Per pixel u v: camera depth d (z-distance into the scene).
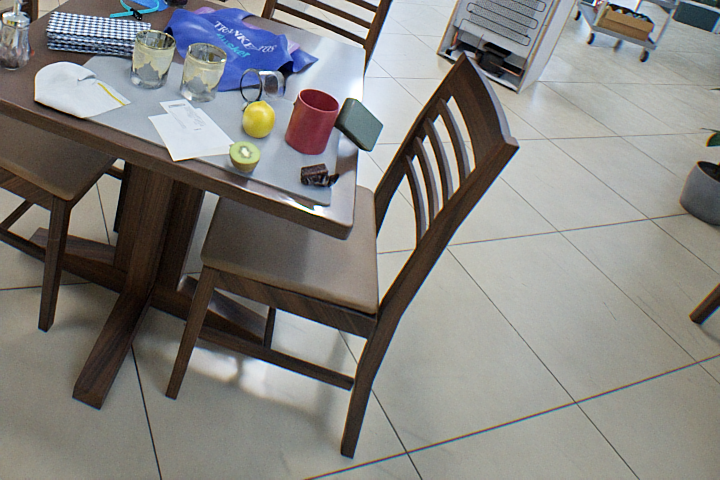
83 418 1.289
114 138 1.034
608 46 4.807
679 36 5.664
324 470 1.284
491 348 1.693
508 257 2.090
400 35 3.996
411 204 2.273
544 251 2.161
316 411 1.414
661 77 4.355
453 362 1.623
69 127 1.043
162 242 1.492
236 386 1.436
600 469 1.391
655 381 1.678
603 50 4.674
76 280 1.634
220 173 1.005
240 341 1.300
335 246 1.312
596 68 4.225
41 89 1.123
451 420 1.455
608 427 1.507
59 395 1.326
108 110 1.099
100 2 1.568
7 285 1.571
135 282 1.510
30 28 1.348
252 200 0.980
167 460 1.242
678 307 2.003
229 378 1.452
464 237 2.149
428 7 4.731
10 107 1.068
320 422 1.389
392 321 1.169
